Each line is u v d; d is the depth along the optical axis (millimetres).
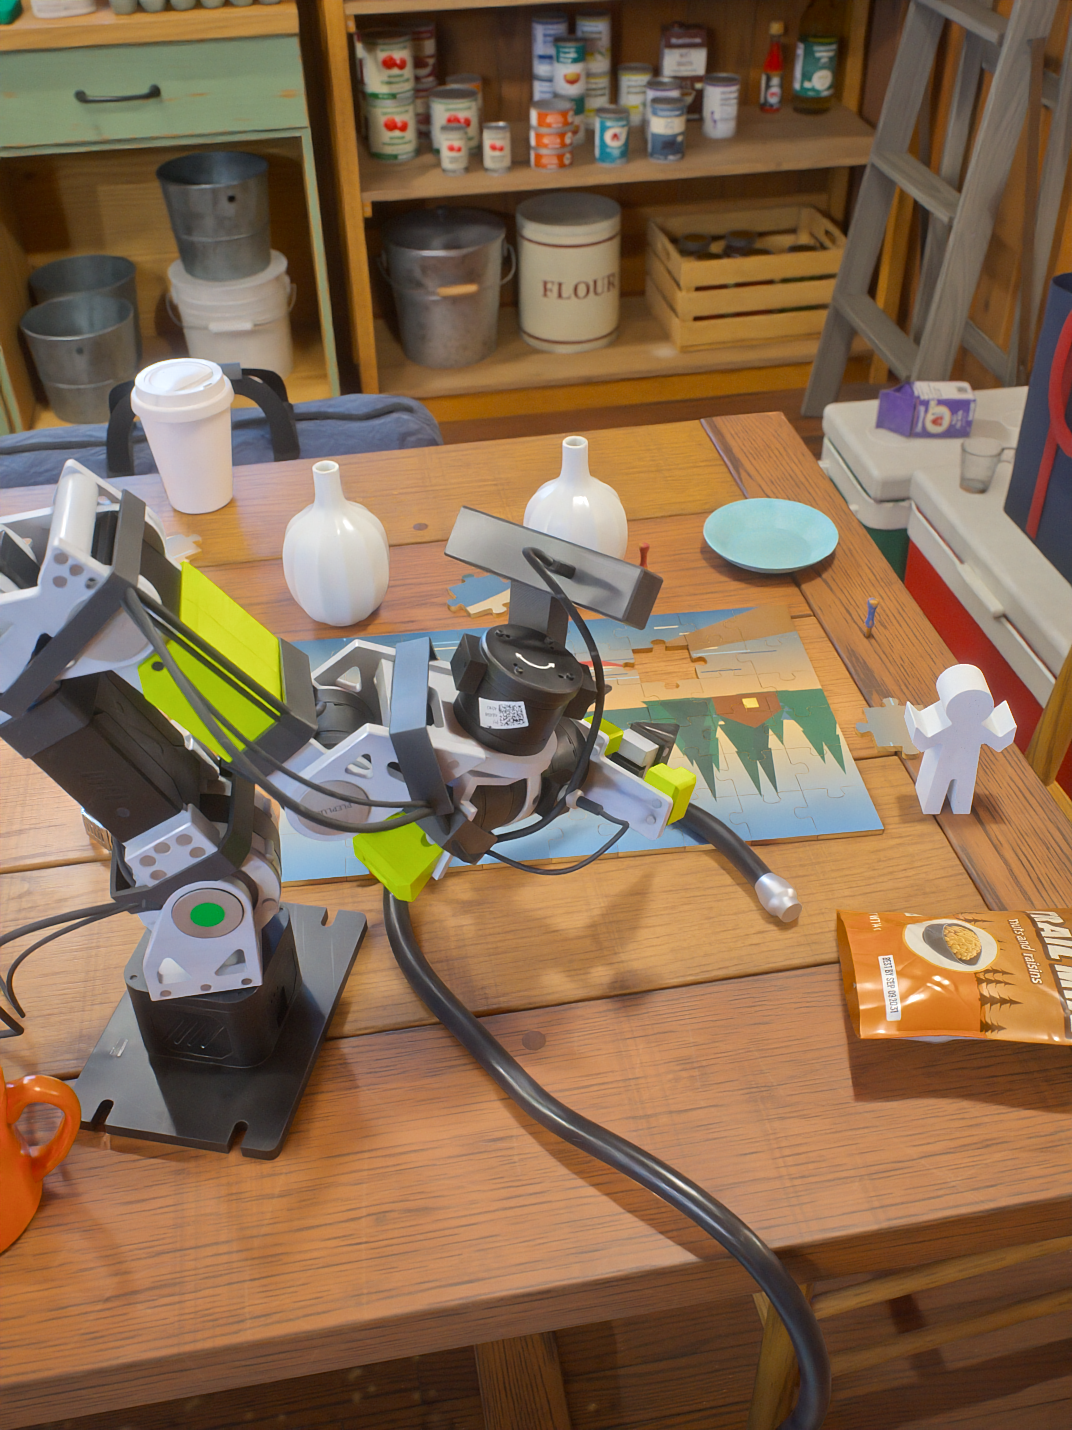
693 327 3129
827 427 2414
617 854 948
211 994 776
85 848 965
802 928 897
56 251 3110
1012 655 1870
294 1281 713
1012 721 933
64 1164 769
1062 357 1753
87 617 608
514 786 758
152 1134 775
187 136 2553
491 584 1207
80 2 2409
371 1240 730
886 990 794
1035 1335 1462
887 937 829
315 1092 803
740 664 1111
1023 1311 1339
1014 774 1009
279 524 1302
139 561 622
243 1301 705
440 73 3044
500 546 760
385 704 720
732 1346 1459
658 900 918
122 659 630
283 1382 1436
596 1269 715
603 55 2978
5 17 2366
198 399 1240
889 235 3028
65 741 663
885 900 915
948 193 2538
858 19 3087
